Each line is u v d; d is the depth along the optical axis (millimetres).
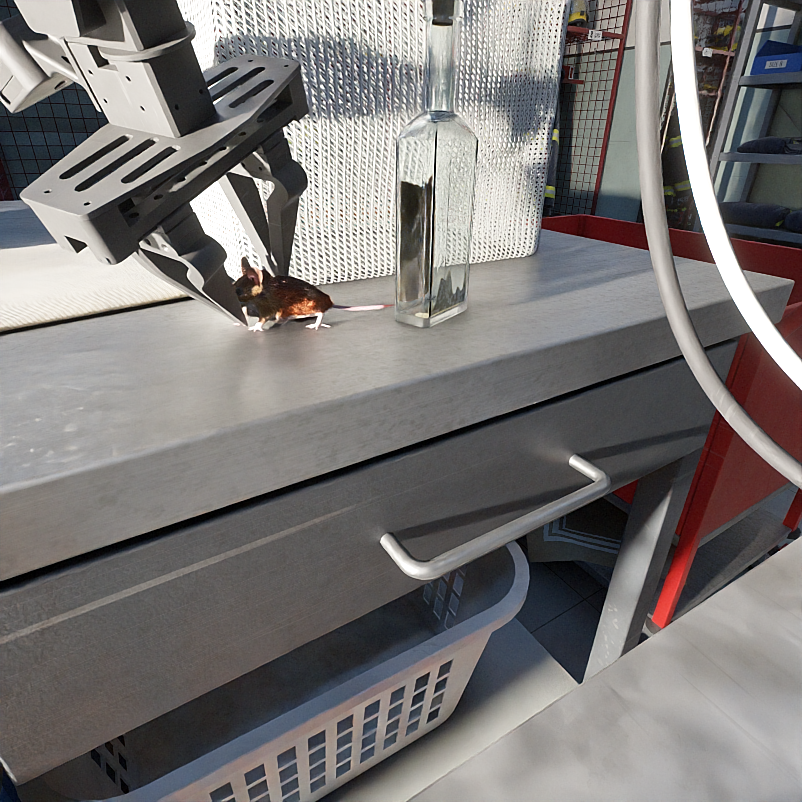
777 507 1541
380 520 292
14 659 208
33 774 235
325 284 419
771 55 2509
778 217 2559
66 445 202
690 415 454
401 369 271
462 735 736
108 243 210
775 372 779
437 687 795
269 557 259
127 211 238
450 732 740
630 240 1422
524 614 1186
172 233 234
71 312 332
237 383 254
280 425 228
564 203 4135
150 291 371
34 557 193
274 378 259
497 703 778
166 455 205
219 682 275
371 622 899
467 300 384
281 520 253
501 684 805
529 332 324
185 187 234
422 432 277
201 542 234
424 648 559
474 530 346
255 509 243
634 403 393
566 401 344
